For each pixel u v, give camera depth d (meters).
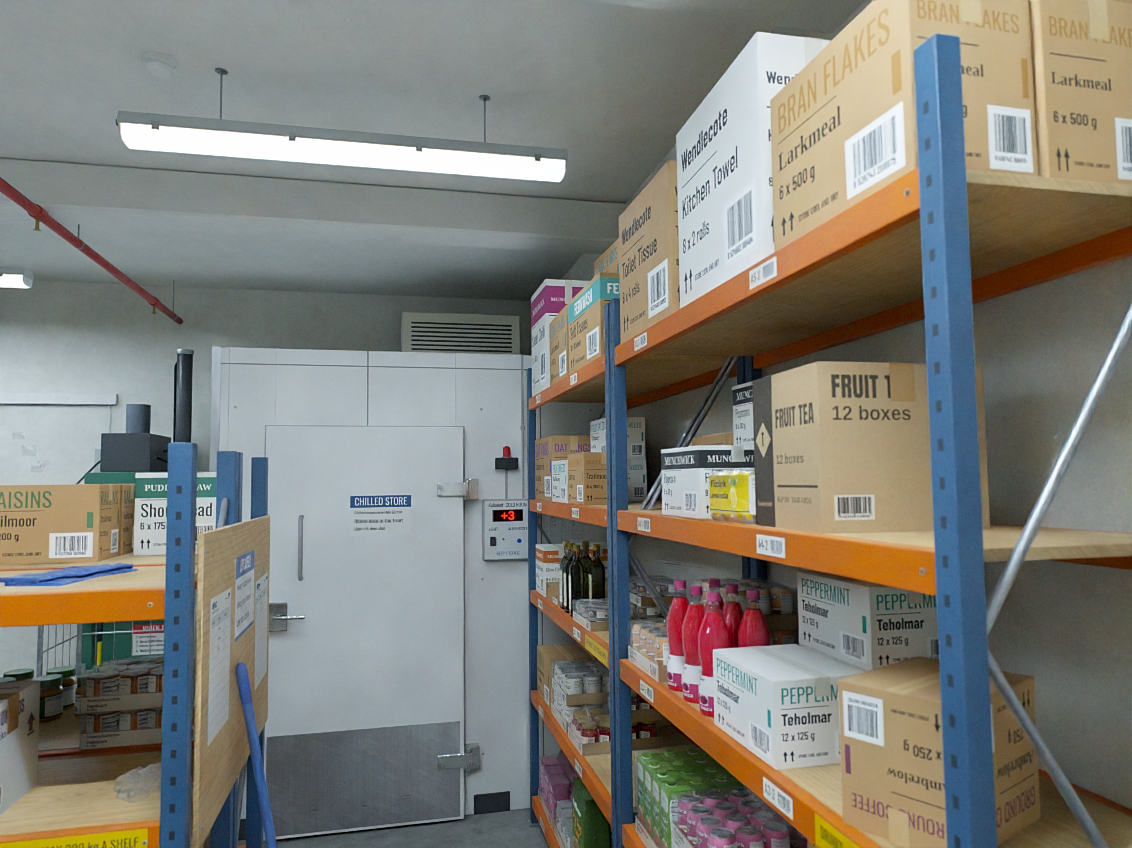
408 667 3.902
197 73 2.791
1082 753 1.406
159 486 2.203
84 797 1.589
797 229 1.387
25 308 5.550
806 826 1.328
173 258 5.073
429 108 3.073
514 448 4.177
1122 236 1.281
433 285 5.853
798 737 1.494
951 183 1.008
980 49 1.129
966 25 1.126
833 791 1.377
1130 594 1.316
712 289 1.724
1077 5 1.170
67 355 5.591
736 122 1.633
